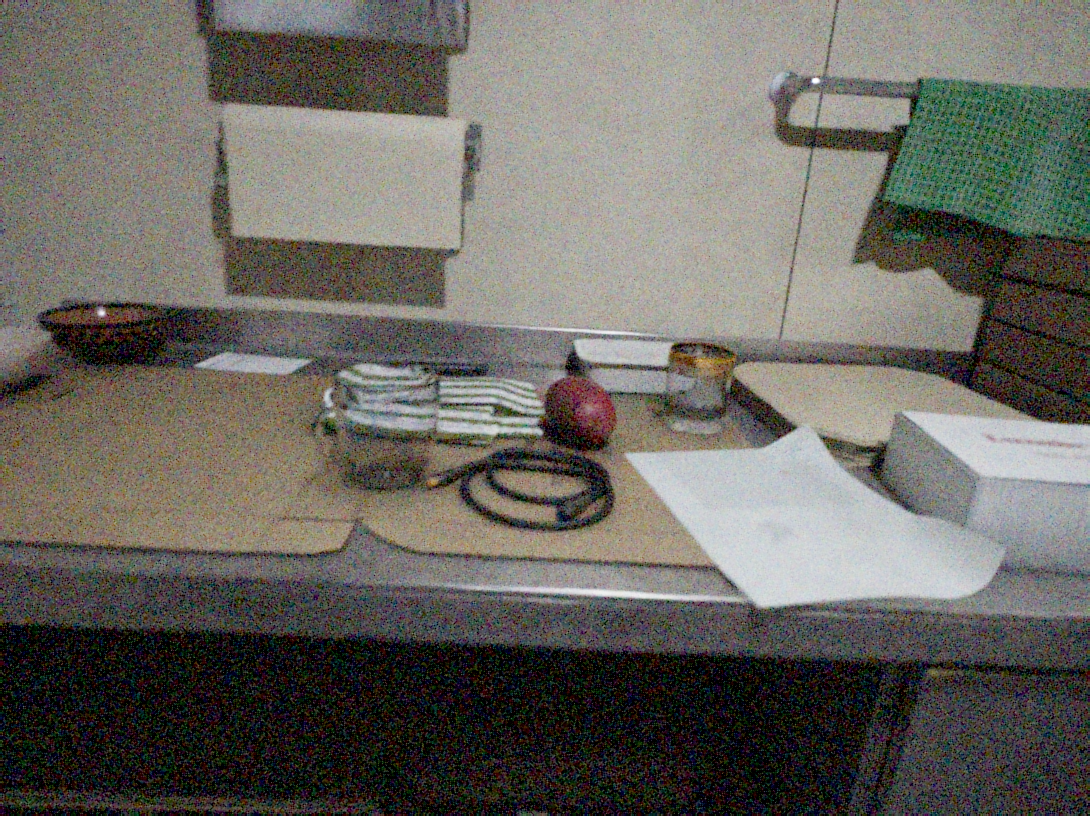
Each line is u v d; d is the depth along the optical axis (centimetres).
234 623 47.8
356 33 83.5
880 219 99.3
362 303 102.3
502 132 95.1
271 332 101.9
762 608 47.9
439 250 100.0
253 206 89.7
